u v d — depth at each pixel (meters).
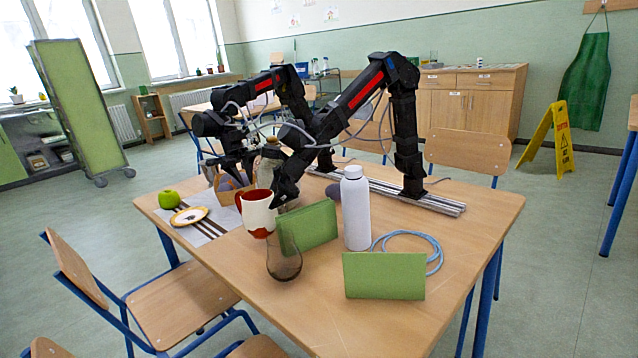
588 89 2.815
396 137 0.911
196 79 5.652
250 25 5.774
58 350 0.577
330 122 0.761
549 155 3.073
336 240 0.846
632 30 2.558
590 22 2.708
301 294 0.676
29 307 1.836
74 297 1.875
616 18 2.595
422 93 3.514
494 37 3.230
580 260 1.724
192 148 4.657
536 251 1.827
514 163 2.985
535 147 2.832
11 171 3.731
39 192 3.602
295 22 5.000
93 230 2.625
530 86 3.172
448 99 3.340
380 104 3.945
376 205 0.998
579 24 2.760
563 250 1.811
